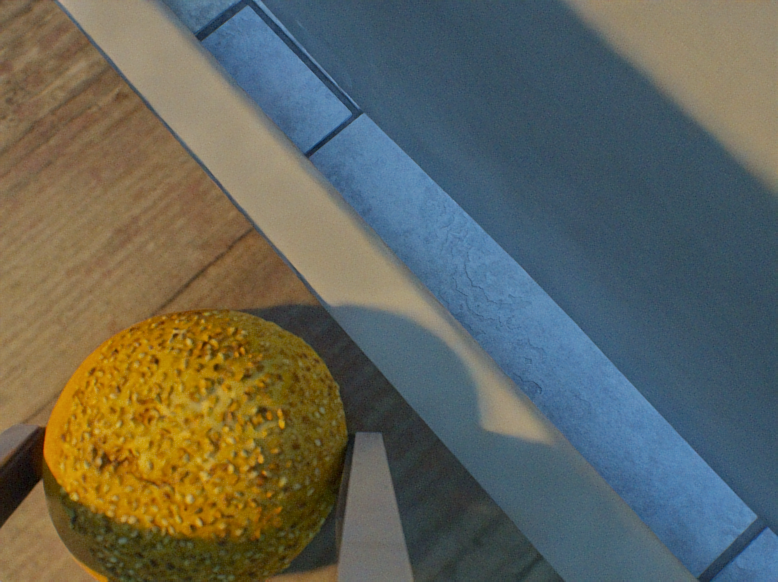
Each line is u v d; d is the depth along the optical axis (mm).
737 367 531
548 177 566
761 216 382
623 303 636
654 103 383
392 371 177
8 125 194
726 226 417
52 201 189
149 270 184
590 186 518
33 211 189
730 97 333
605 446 897
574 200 558
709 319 515
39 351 180
